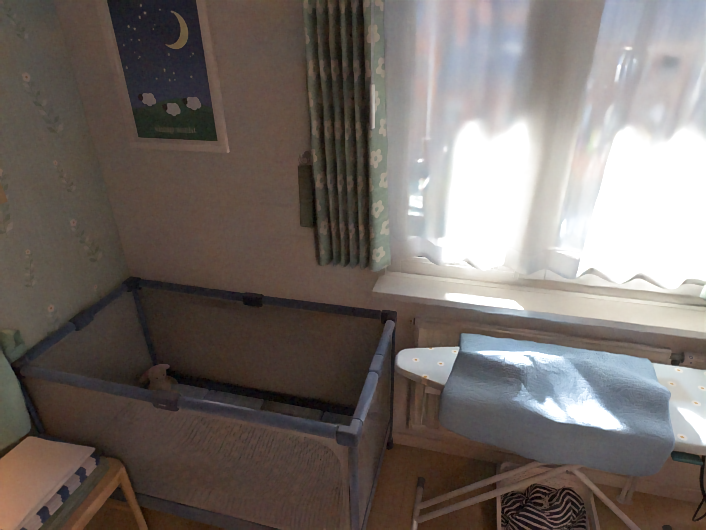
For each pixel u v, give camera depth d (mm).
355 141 1449
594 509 1658
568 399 1298
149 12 1538
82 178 1815
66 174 1742
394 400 2068
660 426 1213
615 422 1225
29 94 1567
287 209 1759
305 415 2107
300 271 1876
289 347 2049
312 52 1303
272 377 2123
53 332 1761
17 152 1548
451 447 2094
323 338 1972
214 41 1537
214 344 2153
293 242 1821
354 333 1951
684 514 1845
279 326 2013
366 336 1902
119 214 1983
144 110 1711
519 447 1299
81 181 1812
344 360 1984
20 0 1503
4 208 1525
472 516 1850
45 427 1698
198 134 1699
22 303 1624
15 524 1236
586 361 1368
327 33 1296
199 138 1706
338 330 1966
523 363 1347
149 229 1978
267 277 1933
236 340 2149
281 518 1670
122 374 2095
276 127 1620
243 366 2142
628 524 1565
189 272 2032
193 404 1399
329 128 1410
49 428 1747
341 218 1549
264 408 2149
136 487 1741
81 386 1494
